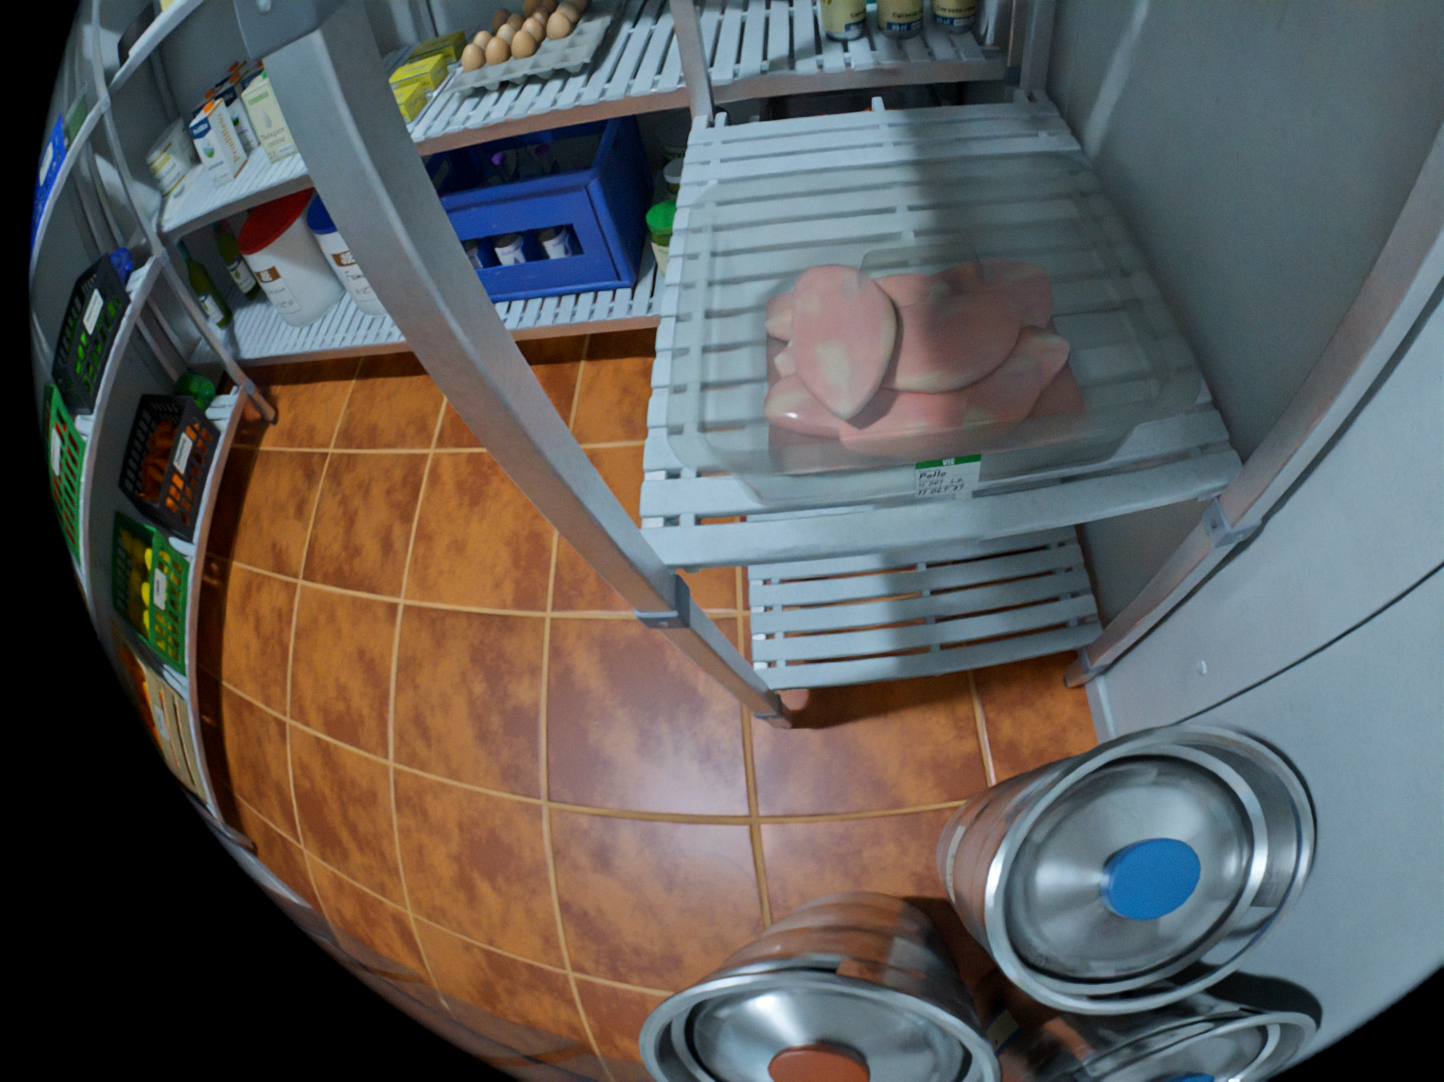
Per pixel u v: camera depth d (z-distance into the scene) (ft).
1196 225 1.763
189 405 2.599
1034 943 0.944
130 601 1.415
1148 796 1.181
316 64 0.394
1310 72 1.167
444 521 3.359
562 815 2.260
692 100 2.566
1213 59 1.539
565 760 2.480
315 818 1.657
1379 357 0.961
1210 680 1.704
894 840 2.322
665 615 1.316
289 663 2.424
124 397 2.311
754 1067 0.613
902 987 0.794
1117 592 2.513
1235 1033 0.530
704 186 2.266
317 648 2.574
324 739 2.144
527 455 0.828
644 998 1.526
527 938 1.646
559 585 3.162
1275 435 1.238
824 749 2.646
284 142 2.666
